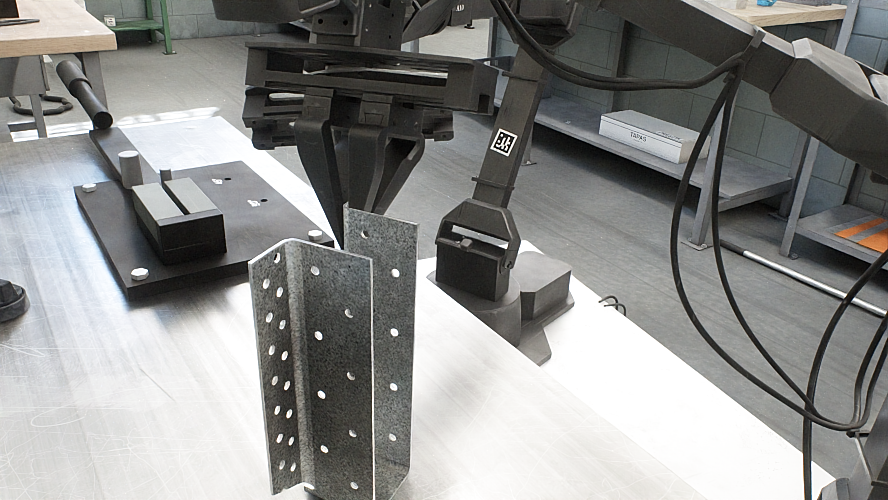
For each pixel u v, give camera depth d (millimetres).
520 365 590
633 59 3818
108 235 743
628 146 3446
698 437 794
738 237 3010
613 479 478
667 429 804
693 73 3526
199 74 5181
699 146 381
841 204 3053
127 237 740
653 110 3780
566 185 3475
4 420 507
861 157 328
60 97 4397
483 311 859
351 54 394
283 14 316
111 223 769
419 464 484
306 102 415
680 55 3566
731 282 2651
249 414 522
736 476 743
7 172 925
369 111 397
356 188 407
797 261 2829
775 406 2005
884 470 417
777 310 2480
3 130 3301
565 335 968
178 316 636
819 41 2982
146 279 664
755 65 357
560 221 3088
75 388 541
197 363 575
